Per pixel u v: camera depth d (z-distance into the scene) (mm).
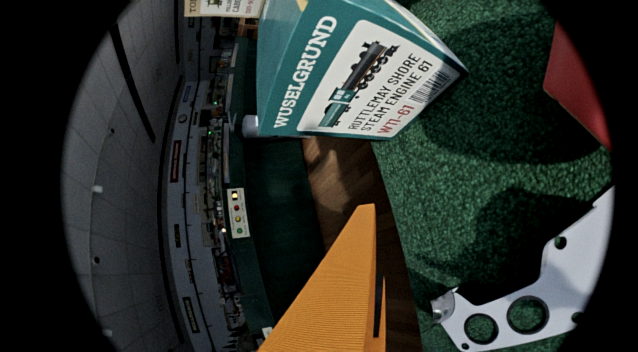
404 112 185
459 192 166
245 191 1580
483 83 128
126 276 2049
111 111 1853
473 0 105
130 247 2464
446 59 121
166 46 3683
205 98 7339
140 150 3299
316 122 170
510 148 118
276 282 1443
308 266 1606
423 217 205
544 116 87
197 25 4821
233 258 1494
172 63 4655
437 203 189
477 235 149
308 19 79
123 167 2486
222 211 1478
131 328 1611
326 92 139
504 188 126
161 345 2295
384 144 250
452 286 168
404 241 230
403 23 99
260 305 1296
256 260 1424
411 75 136
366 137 216
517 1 72
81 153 1210
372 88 145
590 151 59
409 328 919
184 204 5560
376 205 1157
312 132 183
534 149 99
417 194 211
